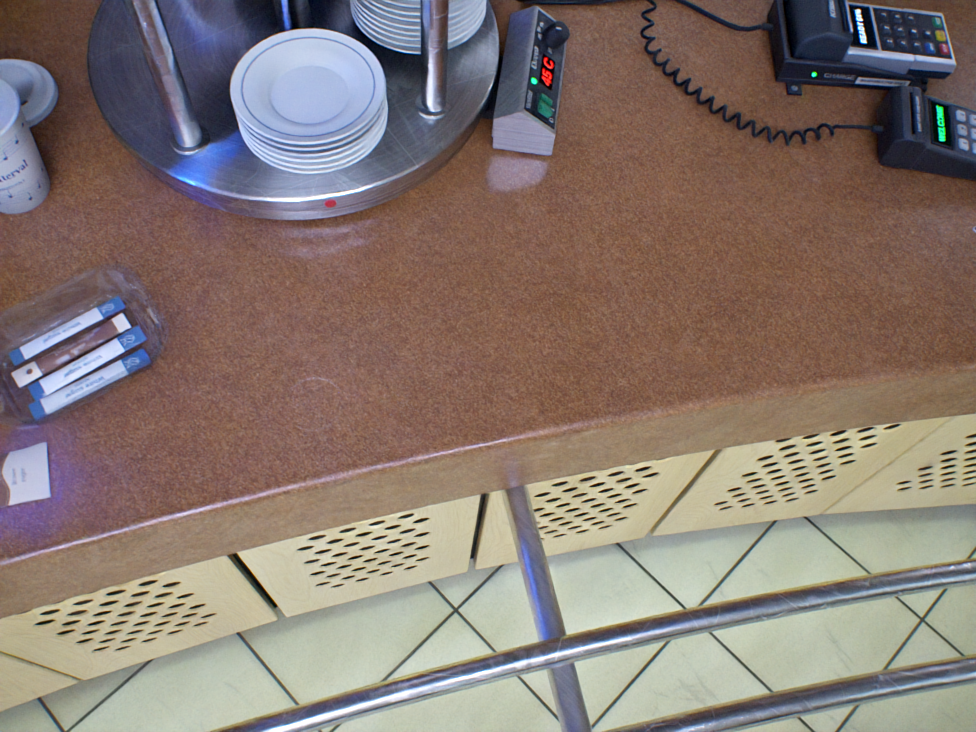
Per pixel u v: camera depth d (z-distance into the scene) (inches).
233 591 47.02
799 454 47.65
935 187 36.10
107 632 46.95
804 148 36.67
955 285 33.97
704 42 39.12
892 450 49.34
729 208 35.06
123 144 33.10
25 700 52.67
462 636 60.30
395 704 30.31
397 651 59.64
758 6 40.33
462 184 34.90
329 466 29.37
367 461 29.52
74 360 30.61
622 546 63.71
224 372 30.70
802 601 32.45
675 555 63.62
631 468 44.55
